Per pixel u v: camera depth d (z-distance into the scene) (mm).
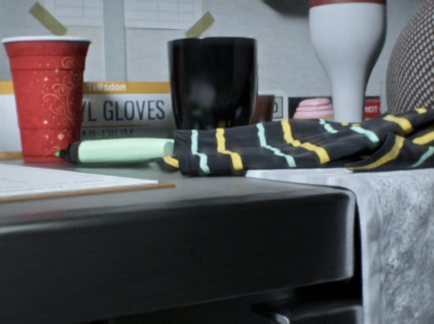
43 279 311
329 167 489
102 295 324
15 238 304
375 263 391
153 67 992
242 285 360
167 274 340
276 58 1089
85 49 689
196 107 664
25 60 666
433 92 589
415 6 1219
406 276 402
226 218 354
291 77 1104
